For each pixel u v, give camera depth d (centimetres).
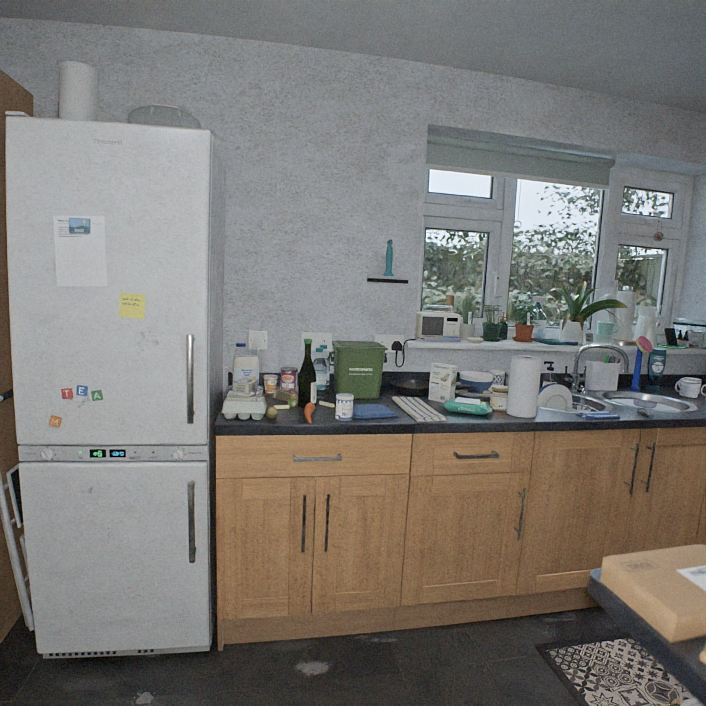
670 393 244.9
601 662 174.2
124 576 156.1
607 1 155.2
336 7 171.2
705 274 265.4
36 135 132.5
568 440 185.9
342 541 174.7
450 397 201.8
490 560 187.9
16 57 182.2
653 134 239.1
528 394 183.3
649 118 237.4
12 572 177.6
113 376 146.3
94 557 153.3
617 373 244.0
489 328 246.0
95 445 150.1
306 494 168.9
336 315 222.3
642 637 70.0
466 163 235.1
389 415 177.5
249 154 204.9
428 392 213.6
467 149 234.2
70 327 141.9
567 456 187.5
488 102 220.8
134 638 159.8
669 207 277.7
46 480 147.0
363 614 186.1
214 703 150.5
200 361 150.6
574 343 245.7
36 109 186.6
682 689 160.2
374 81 209.9
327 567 174.7
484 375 225.2
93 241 139.6
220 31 191.5
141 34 189.8
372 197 217.4
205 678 160.5
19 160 132.6
